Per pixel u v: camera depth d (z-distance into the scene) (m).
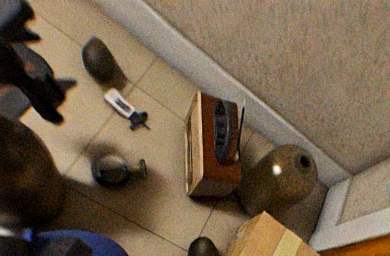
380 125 0.651
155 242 0.622
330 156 0.794
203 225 0.681
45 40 0.586
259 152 0.794
